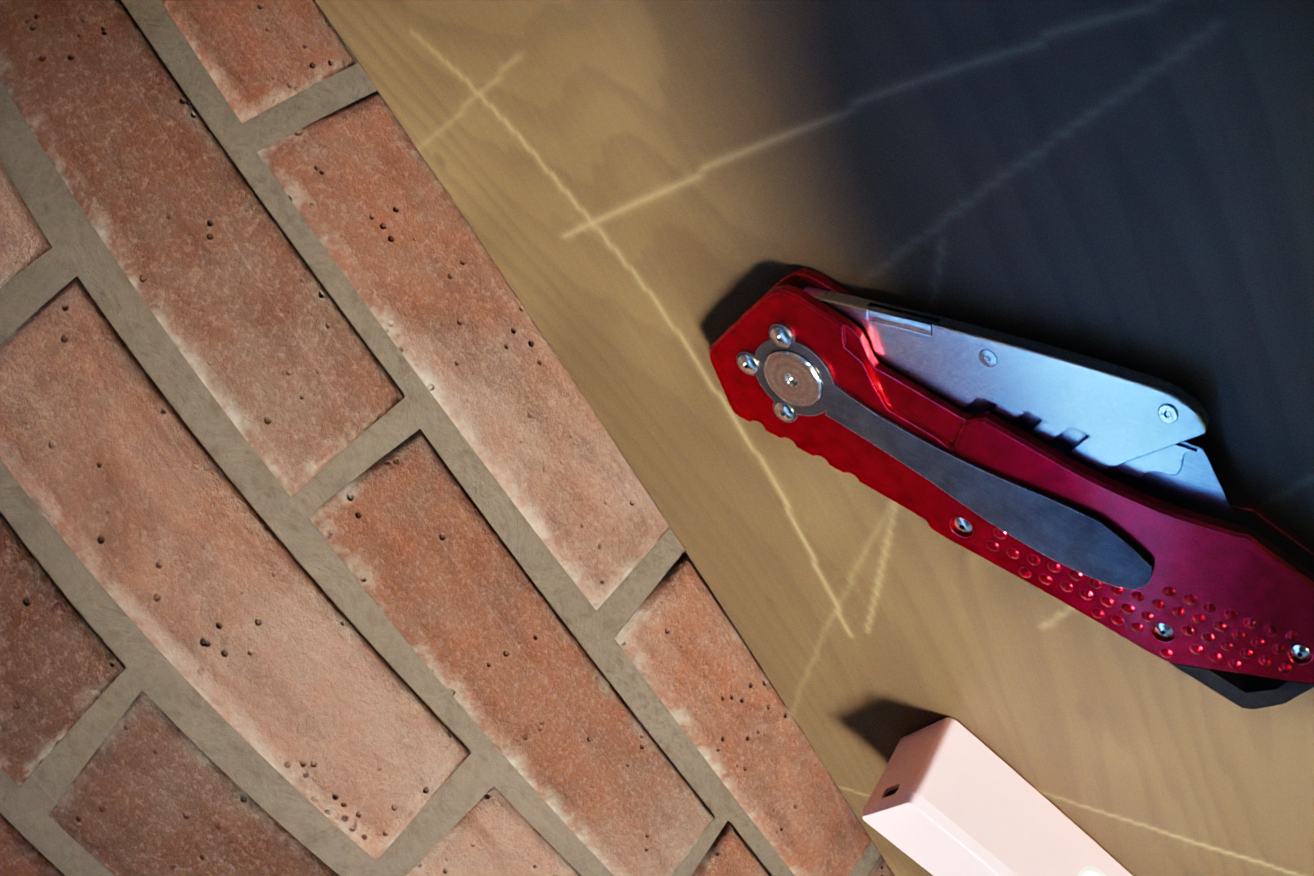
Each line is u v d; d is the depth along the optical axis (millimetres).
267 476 256
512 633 312
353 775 273
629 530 343
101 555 220
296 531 263
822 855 429
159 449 230
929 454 171
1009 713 233
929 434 168
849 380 172
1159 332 130
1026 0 103
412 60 188
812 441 191
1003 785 247
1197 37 90
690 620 365
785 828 409
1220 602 147
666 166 172
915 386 164
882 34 122
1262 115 91
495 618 307
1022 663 215
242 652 249
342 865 274
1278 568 132
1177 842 222
